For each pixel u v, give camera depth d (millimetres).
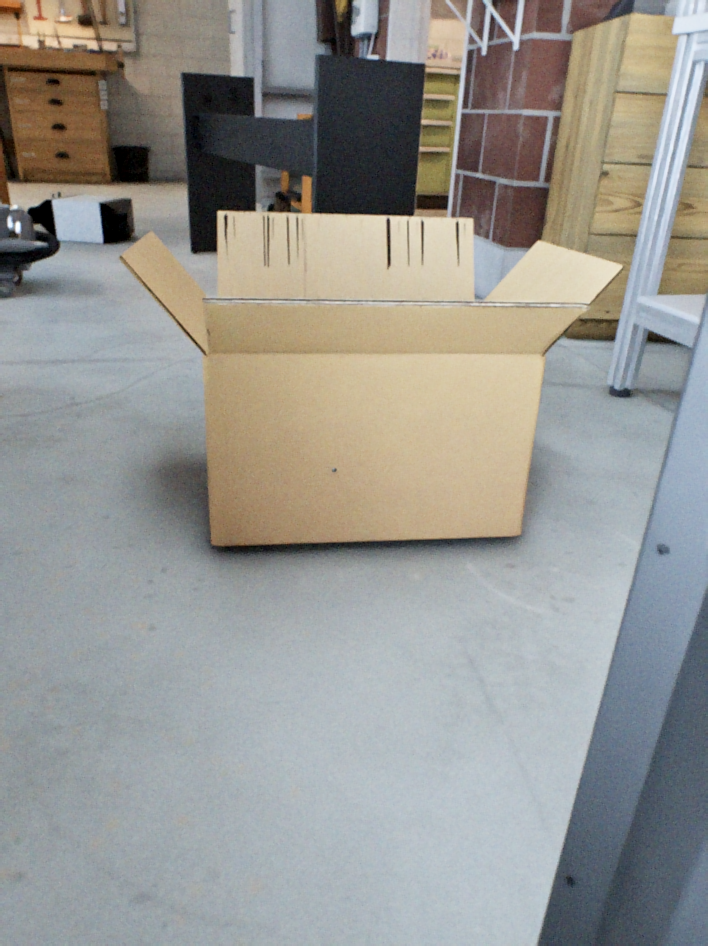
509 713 744
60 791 636
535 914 556
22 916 537
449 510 1001
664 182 1430
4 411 1408
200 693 751
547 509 1145
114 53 5666
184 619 858
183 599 893
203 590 912
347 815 627
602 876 402
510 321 813
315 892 564
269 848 596
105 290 2366
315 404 912
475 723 730
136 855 585
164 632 835
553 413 1530
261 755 682
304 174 1964
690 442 297
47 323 1982
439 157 4769
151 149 6024
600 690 781
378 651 822
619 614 905
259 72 4143
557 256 1074
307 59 4236
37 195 4689
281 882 570
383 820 624
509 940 537
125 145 5964
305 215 1156
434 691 768
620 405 1593
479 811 637
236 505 953
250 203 3040
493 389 937
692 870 299
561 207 2119
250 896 559
